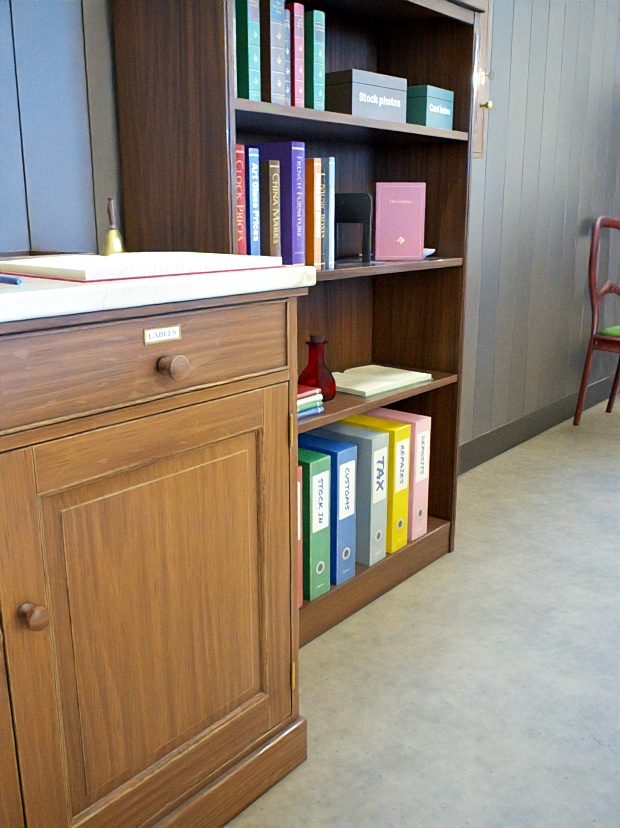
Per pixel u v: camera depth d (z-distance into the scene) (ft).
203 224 4.783
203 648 3.922
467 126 6.614
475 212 9.070
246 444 3.943
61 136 4.876
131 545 3.452
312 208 5.438
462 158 6.700
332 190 5.563
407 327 7.392
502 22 8.866
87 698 3.395
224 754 4.165
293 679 4.512
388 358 7.601
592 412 12.825
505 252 9.820
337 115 5.267
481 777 4.572
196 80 4.587
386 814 4.292
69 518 3.175
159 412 3.466
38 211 4.838
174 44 4.645
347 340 7.372
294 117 4.963
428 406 7.414
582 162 11.273
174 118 4.766
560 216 10.956
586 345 12.541
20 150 4.683
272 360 3.960
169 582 3.667
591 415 12.638
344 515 6.145
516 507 8.740
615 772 4.604
